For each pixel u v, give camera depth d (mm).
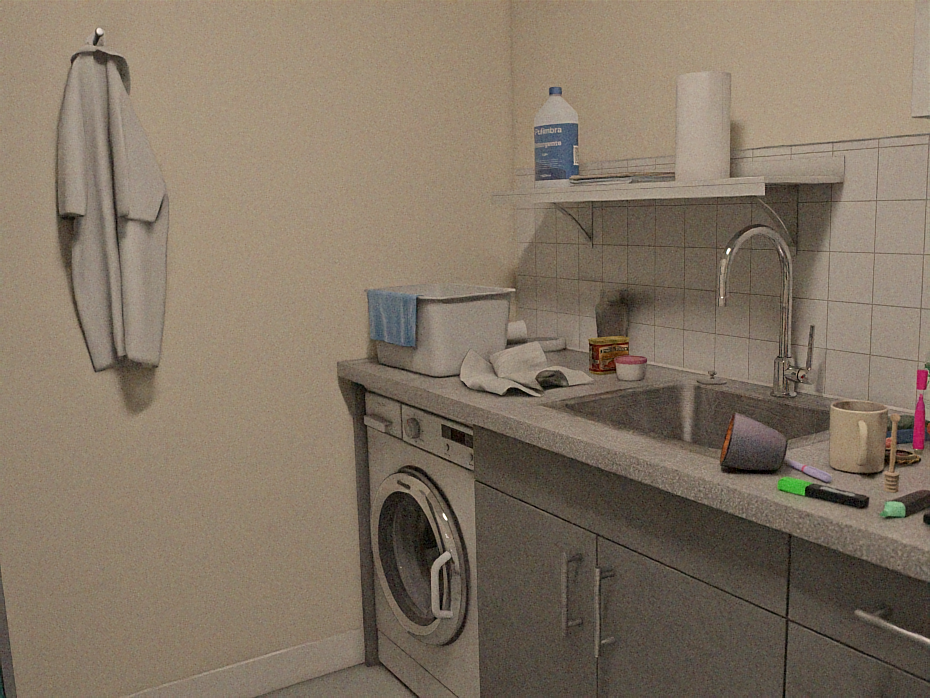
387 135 2453
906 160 1622
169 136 2143
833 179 1715
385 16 2408
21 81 1958
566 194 2095
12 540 2059
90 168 2031
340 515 2514
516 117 2647
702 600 1391
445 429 2084
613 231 2325
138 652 2249
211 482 2301
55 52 1987
